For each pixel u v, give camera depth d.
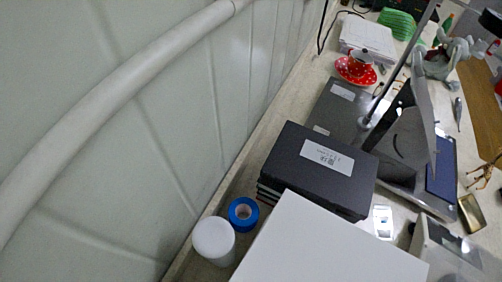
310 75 0.679
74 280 0.142
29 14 0.063
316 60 0.728
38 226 0.102
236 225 0.378
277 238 0.240
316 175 0.348
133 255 0.223
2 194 0.068
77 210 0.130
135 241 0.216
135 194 0.189
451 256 0.314
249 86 0.358
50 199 0.107
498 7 2.343
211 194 0.403
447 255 0.316
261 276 0.217
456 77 0.752
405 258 0.221
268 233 0.243
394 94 0.651
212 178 0.372
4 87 0.065
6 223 0.068
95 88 0.103
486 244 0.376
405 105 0.483
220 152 0.360
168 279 0.324
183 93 0.199
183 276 0.370
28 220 0.095
